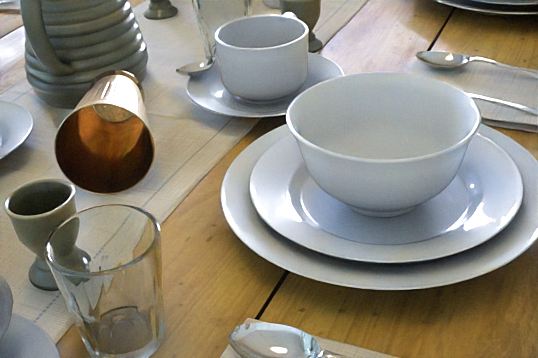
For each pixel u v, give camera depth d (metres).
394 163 0.492
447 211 0.563
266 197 0.575
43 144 0.729
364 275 0.497
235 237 0.578
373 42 0.881
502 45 0.850
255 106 0.746
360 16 0.957
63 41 0.747
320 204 0.584
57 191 0.542
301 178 0.612
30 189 0.539
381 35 0.898
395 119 0.613
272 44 0.784
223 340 0.485
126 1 0.792
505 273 0.518
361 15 0.959
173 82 0.826
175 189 0.641
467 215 0.551
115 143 0.708
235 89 0.731
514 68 0.760
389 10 0.968
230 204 0.574
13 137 0.712
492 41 0.862
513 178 0.567
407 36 0.890
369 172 0.504
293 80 0.725
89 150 0.682
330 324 0.490
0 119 0.752
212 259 0.557
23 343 0.469
